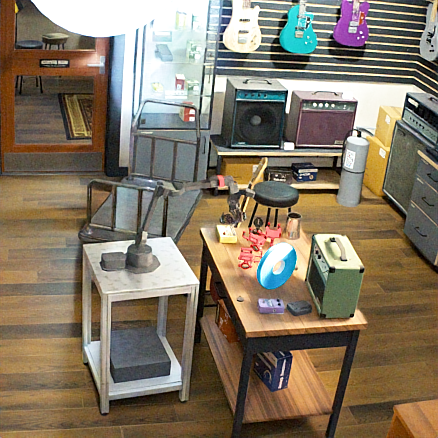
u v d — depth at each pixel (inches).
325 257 129.88
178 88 237.07
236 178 251.23
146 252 140.67
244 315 130.87
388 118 256.12
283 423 148.52
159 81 243.38
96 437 139.20
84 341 156.35
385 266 215.19
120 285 134.88
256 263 148.67
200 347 170.32
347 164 246.76
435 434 87.65
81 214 226.94
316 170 261.00
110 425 142.84
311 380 150.79
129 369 145.76
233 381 148.25
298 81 257.04
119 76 240.27
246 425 146.99
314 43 245.93
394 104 270.10
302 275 145.97
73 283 190.05
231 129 241.66
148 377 148.50
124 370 145.42
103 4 37.40
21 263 196.34
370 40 255.37
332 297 129.41
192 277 140.14
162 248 149.41
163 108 248.02
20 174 249.91
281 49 249.38
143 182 225.45
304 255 153.74
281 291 139.62
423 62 258.58
